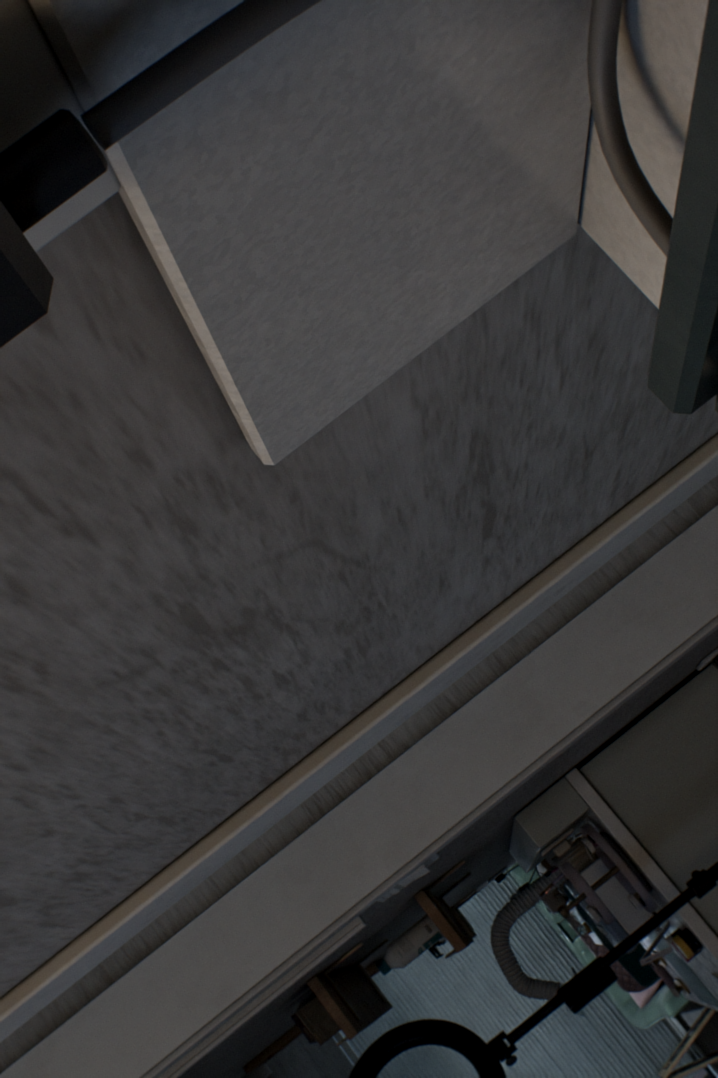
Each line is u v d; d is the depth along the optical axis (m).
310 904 2.082
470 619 0.875
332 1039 9.152
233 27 0.217
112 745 0.584
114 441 0.362
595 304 0.530
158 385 0.353
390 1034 2.626
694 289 0.298
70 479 0.363
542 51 0.315
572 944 9.043
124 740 0.590
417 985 9.230
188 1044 2.062
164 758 0.658
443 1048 9.118
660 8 0.301
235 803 0.859
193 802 0.778
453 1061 9.095
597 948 6.870
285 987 2.221
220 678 0.610
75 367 0.320
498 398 0.546
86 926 0.865
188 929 2.090
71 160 0.212
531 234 0.397
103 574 0.429
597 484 0.796
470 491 0.630
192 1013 2.062
